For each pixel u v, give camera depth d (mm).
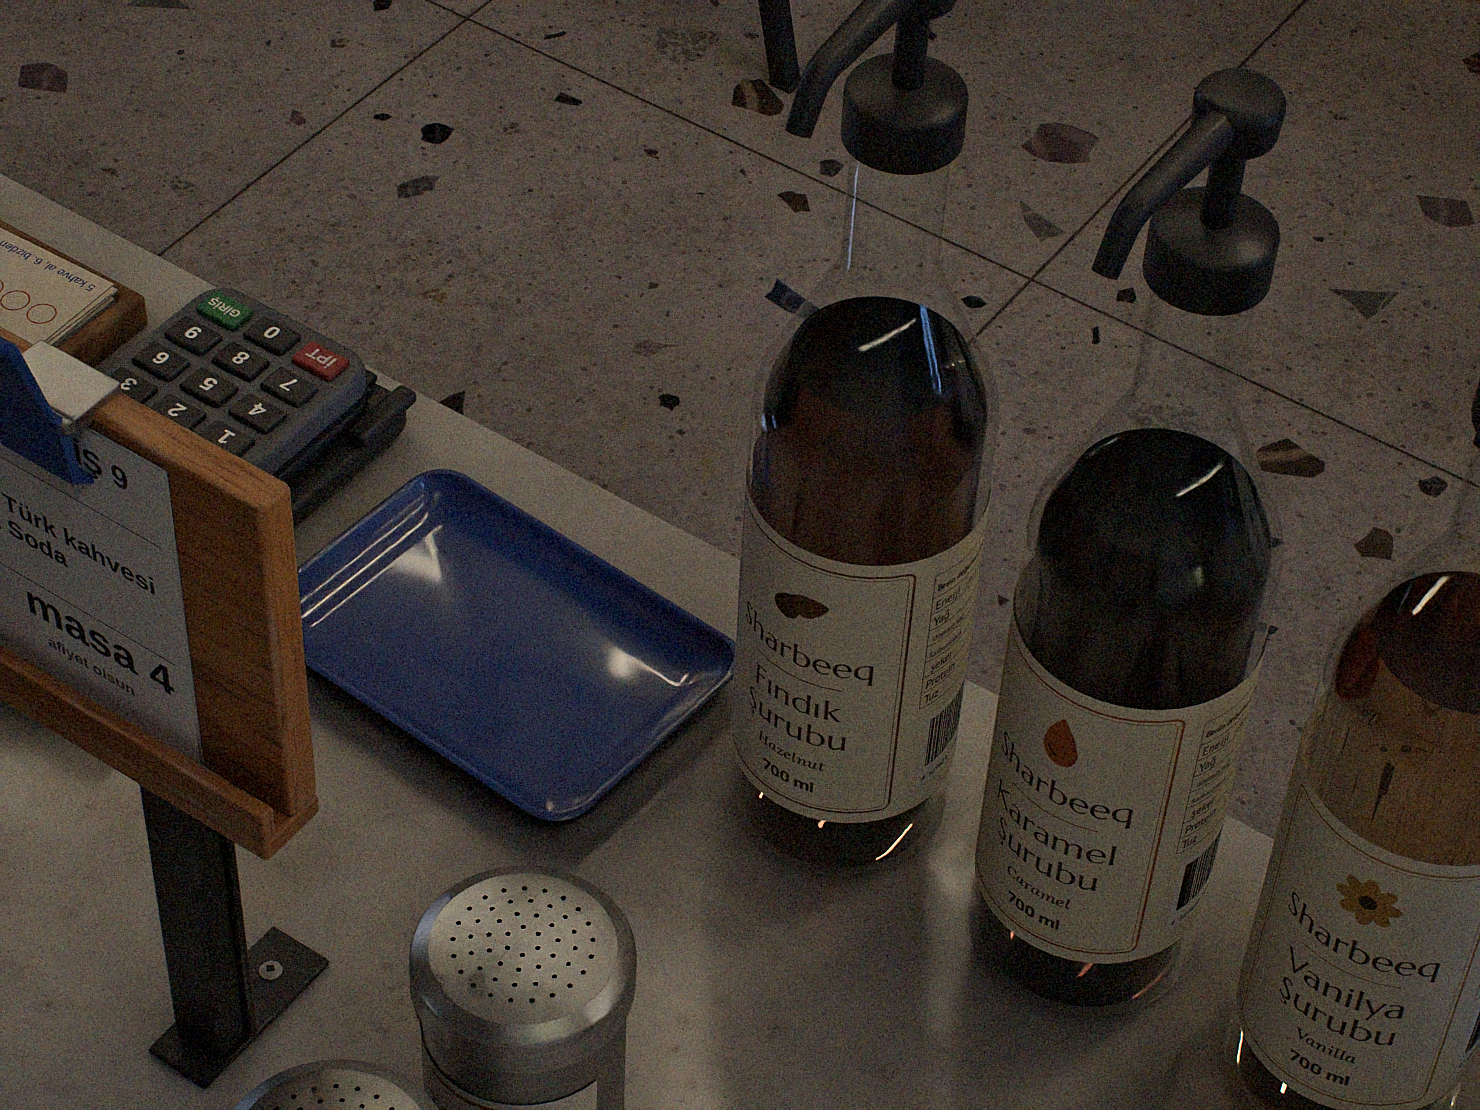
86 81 2774
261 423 1123
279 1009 991
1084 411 2524
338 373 1146
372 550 1125
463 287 2601
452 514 1141
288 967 1002
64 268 1208
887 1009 1003
